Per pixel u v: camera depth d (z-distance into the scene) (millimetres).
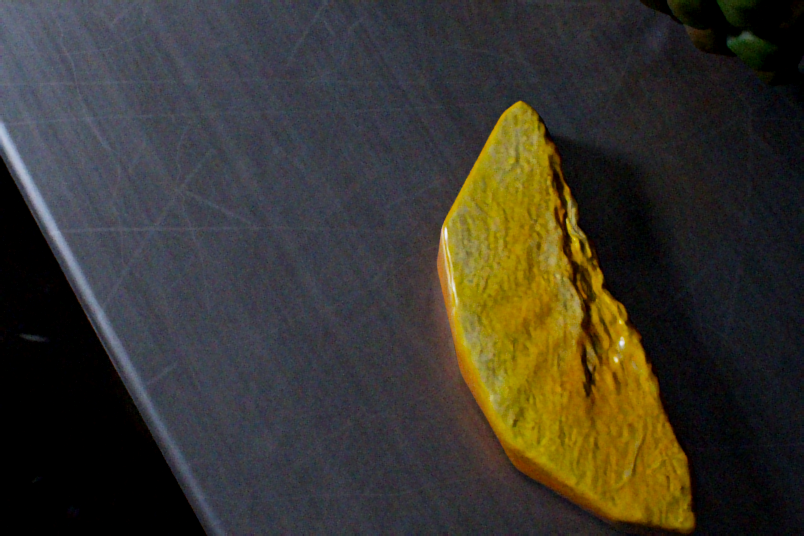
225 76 411
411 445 386
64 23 415
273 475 384
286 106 409
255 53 413
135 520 1360
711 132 409
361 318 395
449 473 385
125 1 416
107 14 415
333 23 415
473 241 383
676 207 403
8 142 406
